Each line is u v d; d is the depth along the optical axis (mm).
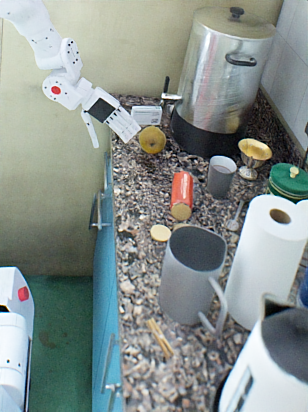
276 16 1645
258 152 1413
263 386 712
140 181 1305
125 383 849
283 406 696
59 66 1320
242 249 952
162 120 1592
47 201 1887
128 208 1209
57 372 1719
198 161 1425
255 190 1351
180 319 954
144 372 870
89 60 1653
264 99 1667
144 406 823
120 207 1207
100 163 1836
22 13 1161
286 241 884
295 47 1494
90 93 1371
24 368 1383
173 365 889
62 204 1900
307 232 907
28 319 1571
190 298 927
